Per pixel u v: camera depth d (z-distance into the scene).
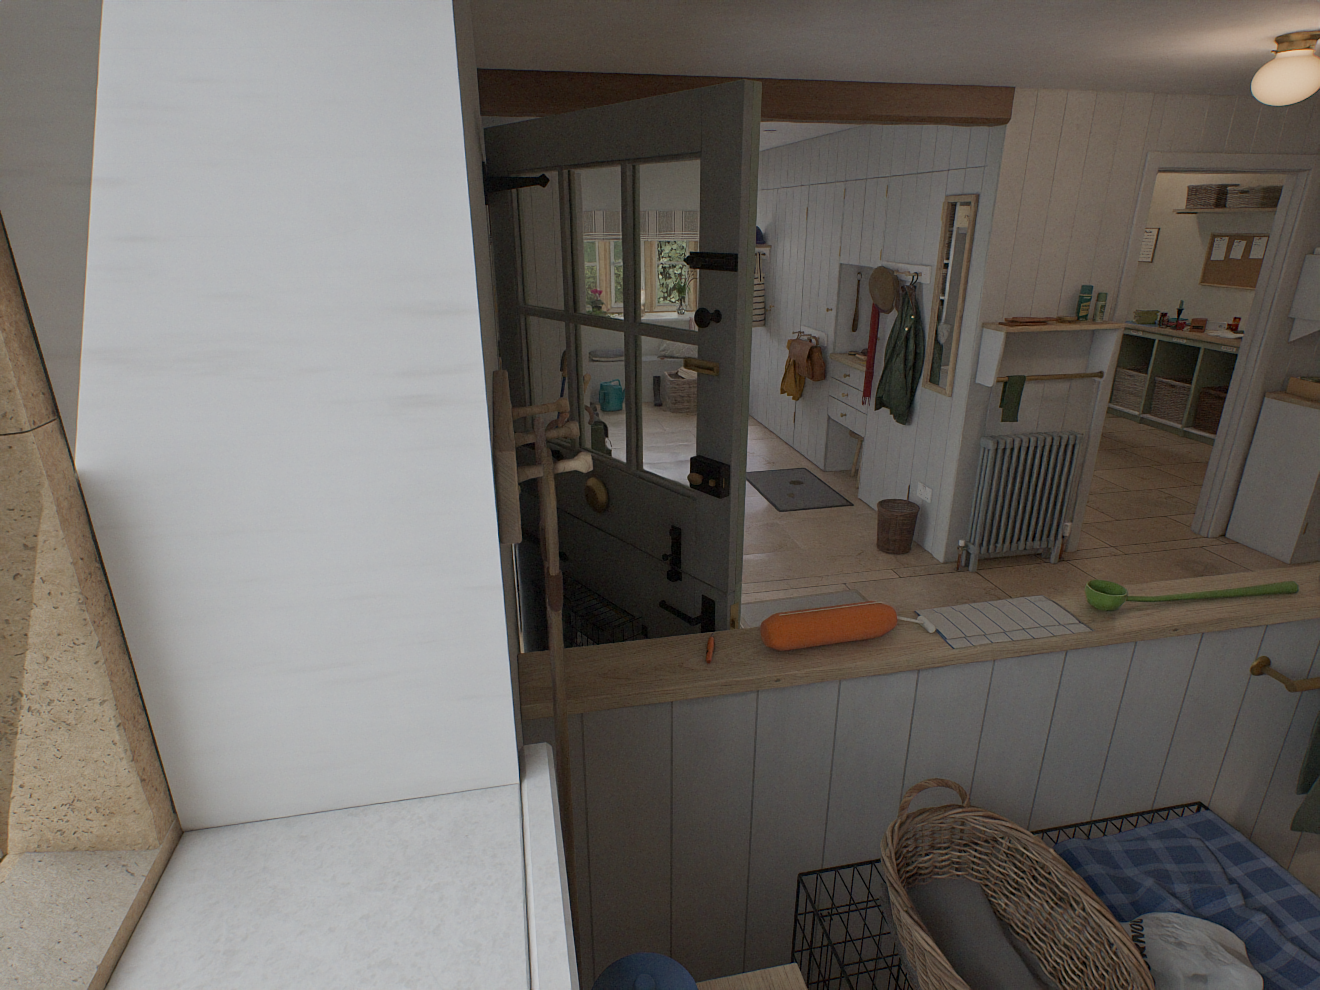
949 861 1.354
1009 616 1.450
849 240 5.018
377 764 0.694
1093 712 1.509
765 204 6.504
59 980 0.516
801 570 4.128
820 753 1.398
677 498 1.663
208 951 0.566
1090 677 1.474
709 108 1.335
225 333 0.544
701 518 1.615
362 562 0.624
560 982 0.542
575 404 1.917
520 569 2.362
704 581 1.658
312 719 0.665
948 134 3.856
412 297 0.561
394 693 0.672
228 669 0.633
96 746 0.584
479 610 0.661
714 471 1.502
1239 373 4.242
